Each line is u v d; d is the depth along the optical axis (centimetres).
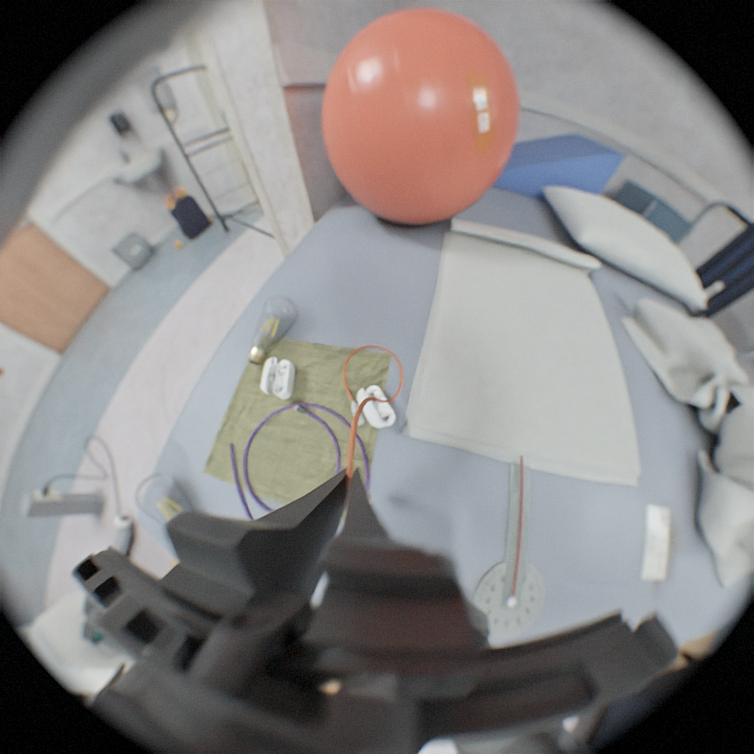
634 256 37.1
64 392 89.1
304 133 39.2
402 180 29.9
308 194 51.4
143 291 129.8
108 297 135.1
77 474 65.0
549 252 40.4
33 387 81.4
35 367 82.1
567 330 33.9
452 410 28.0
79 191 76.4
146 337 105.3
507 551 19.8
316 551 6.5
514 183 64.7
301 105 33.3
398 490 24.2
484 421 26.9
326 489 8.2
